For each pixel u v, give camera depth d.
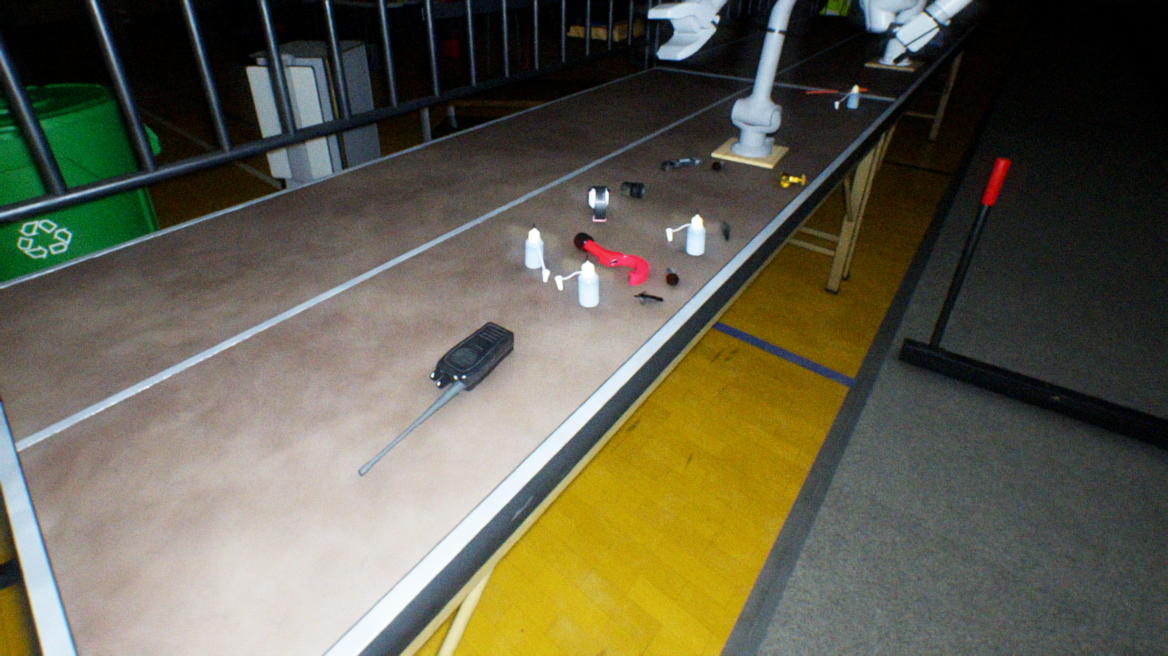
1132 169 3.313
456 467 0.620
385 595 0.502
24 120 0.964
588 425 0.683
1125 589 1.211
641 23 2.463
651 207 1.210
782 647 1.127
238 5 7.760
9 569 1.304
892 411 1.678
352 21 9.453
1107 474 1.467
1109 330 1.992
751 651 1.122
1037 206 2.899
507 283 0.953
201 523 0.566
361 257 1.044
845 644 1.130
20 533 0.560
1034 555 1.282
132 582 0.515
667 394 1.768
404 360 0.782
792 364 1.879
